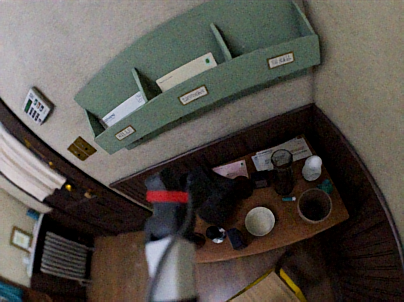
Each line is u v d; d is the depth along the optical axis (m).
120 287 1.282
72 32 0.269
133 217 1.348
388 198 0.231
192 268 0.202
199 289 1.048
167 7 0.292
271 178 0.620
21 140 0.503
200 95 0.414
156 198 0.275
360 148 0.340
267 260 0.999
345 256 0.501
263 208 0.548
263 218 0.539
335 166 0.526
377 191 0.272
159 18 0.313
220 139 0.666
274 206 0.548
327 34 0.271
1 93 0.273
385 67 0.146
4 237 0.653
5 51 0.169
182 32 0.345
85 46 0.318
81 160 0.678
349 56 0.241
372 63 0.178
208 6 0.295
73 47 0.306
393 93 0.153
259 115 0.603
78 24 0.258
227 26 0.341
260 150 0.724
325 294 0.629
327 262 0.766
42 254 1.025
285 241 0.456
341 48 0.253
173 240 0.194
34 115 0.402
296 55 0.332
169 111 0.444
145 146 0.669
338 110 0.401
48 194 0.884
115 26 0.302
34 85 0.338
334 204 0.438
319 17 0.255
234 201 0.570
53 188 0.837
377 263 0.239
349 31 0.191
